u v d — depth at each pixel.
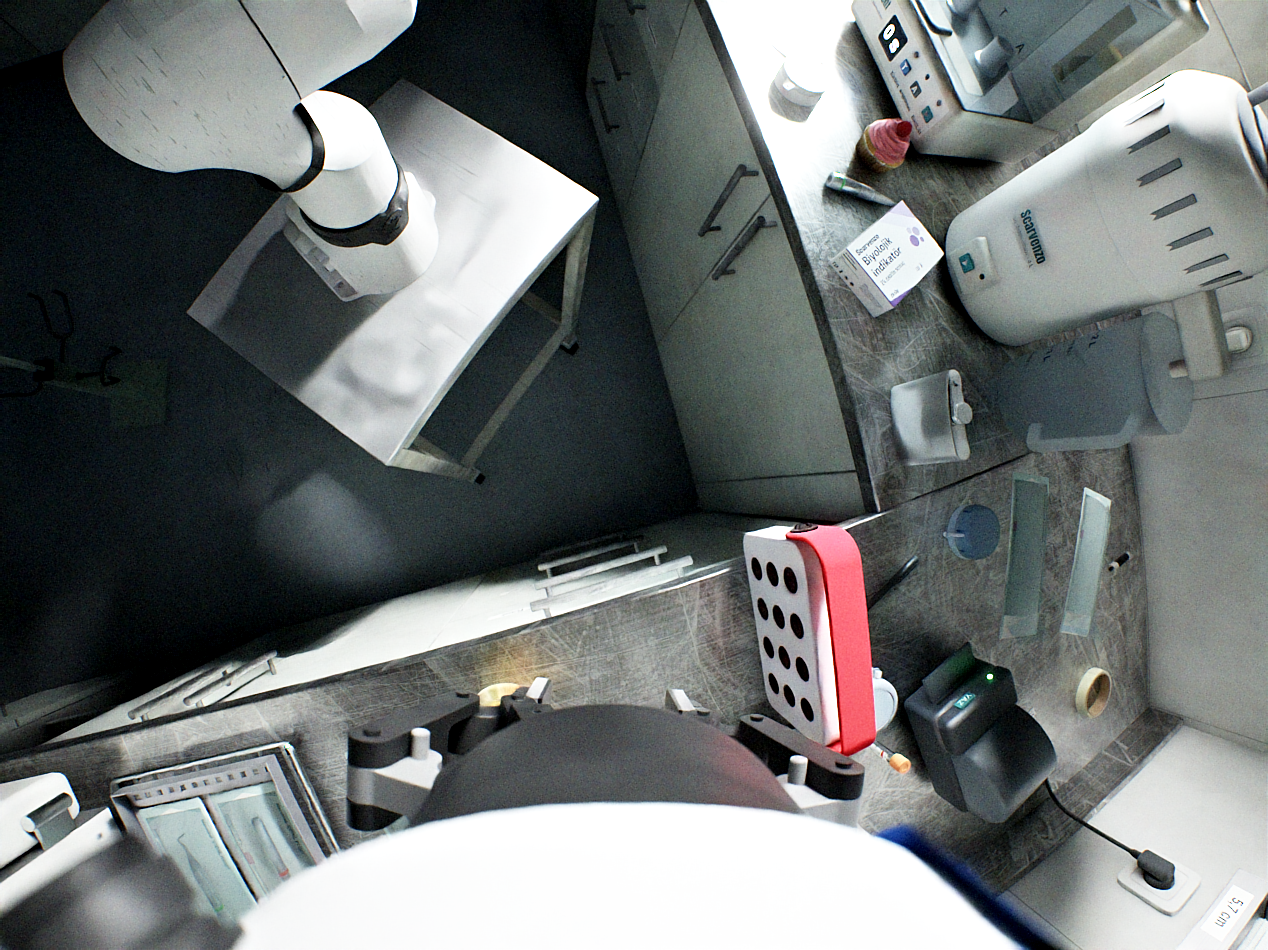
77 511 0.959
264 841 0.322
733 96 0.567
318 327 0.524
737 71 0.494
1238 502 0.508
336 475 1.168
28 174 0.889
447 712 0.128
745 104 0.504
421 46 1.210
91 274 0.964
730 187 0.604
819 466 0.677
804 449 0.705
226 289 0.490
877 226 0.485
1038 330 0.498
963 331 0.561
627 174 1.098
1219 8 0.339
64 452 0.949
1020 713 0.452
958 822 0.559
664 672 0.460
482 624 0.622
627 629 0.452
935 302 0.551
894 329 0.532
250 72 0.211
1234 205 0.249
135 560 1.006
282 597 1.121
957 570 0.550
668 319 1.130
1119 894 0.424
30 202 0.896
